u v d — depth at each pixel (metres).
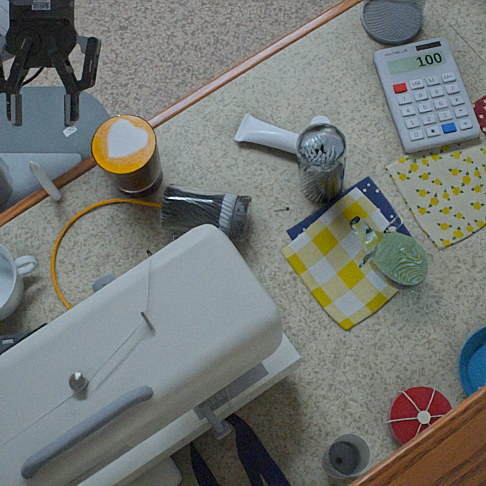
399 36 0.974
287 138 0.931
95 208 0.945
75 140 1.496
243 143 0.960
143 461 0.759
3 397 0.579
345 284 0.892
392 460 0.361
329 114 0.965
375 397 0.850
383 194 0.924
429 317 0.874
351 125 0.958
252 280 0.601
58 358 0.586
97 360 0.583
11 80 0.860
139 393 0.562
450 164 0.932
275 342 0.625
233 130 0.966
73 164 1.468
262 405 0.855
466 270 0.889
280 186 0.938
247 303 0.590
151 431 0.621
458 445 0.361
